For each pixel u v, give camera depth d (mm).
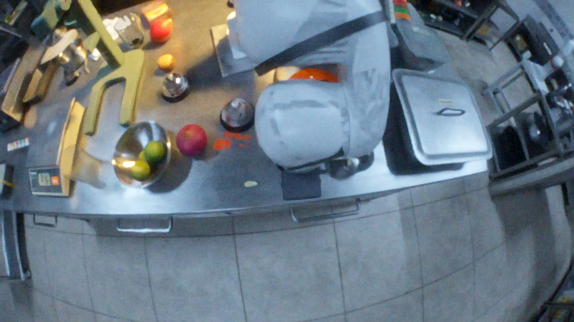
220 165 460
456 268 1300
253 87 524
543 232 1505
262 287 1159
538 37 1758
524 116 1248
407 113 476
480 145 482
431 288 1241
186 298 1076
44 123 355
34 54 400
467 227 1407
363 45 147
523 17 1899
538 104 2236
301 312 1135
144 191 421
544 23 1695
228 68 521
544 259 1399
